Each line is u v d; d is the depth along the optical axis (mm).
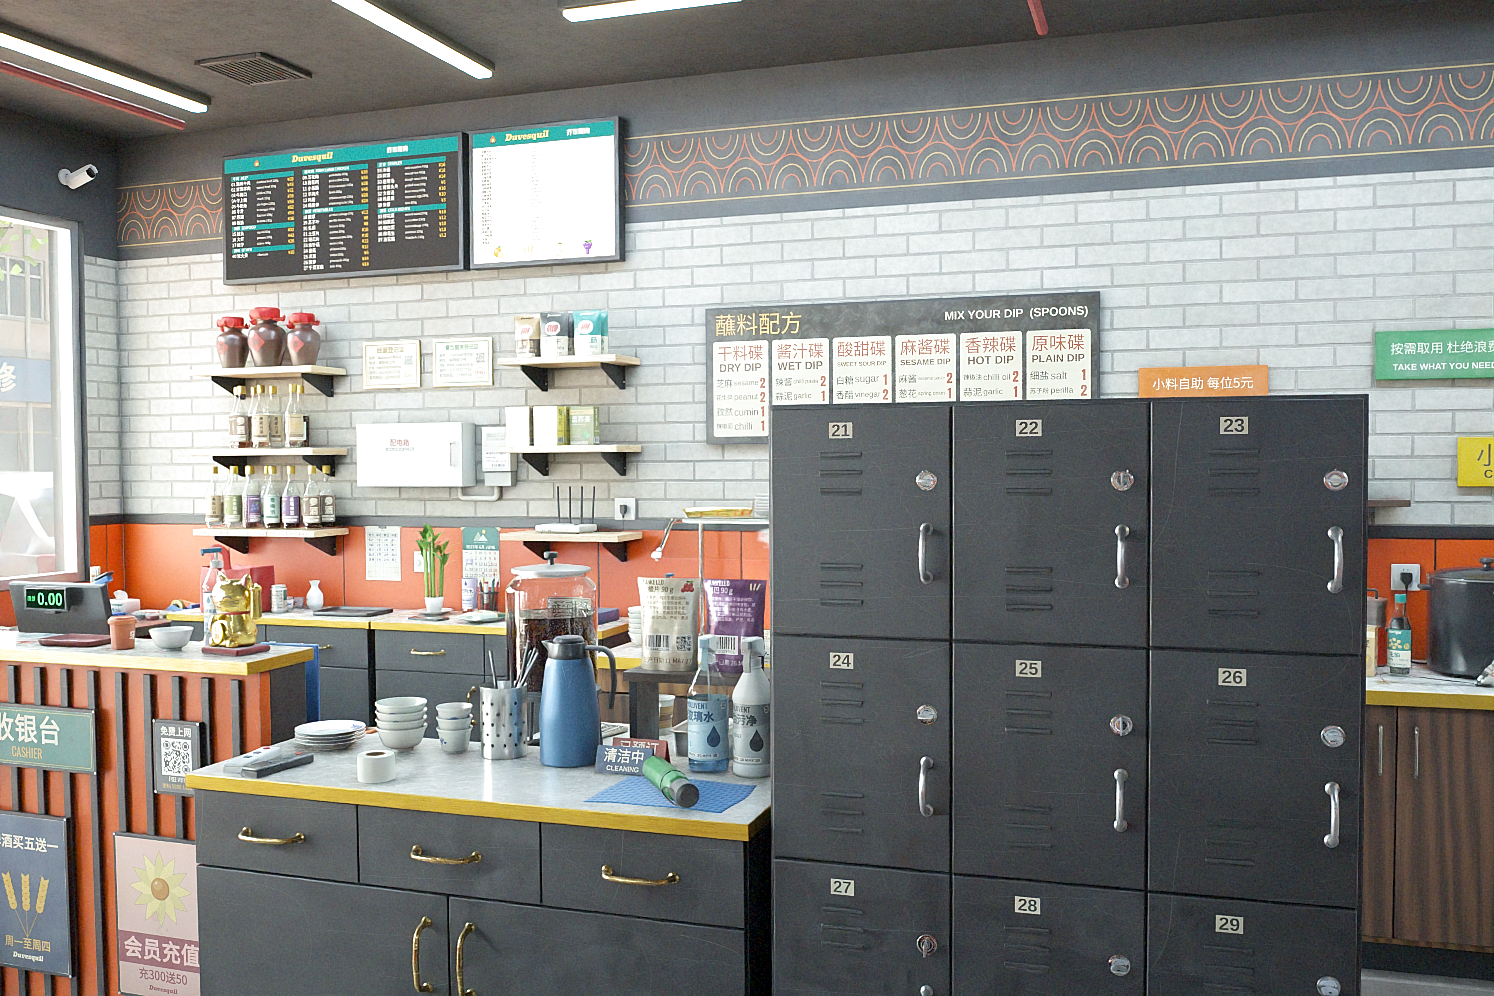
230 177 5604
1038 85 4568
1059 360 4551
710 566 5021
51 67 4761
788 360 4865
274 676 2994
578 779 2545
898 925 2168
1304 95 4293
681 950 2284
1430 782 3670
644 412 5087
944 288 4698
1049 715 2077
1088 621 2053
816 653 2197
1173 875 2024
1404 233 4212
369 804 2469
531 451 4983
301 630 5169
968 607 2113
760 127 4897
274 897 2559
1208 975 2012
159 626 5420
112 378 5867
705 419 5008
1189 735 2010
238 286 5681
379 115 5425
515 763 2682
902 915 2165
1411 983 3692
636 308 5086
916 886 2156
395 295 5429
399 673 5030
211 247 5721
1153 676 2024
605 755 2606
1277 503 1958
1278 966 1979
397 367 5422
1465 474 4161
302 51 4626
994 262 4638
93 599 3417
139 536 5902
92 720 3073
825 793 2196
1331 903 1952
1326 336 4298
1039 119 4570
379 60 4745
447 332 5355
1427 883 3680
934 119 4688
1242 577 1977
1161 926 2032
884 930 2176
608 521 5147
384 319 5450
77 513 5716
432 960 2448
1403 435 4236
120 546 5917
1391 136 4213
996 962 2117
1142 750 2033
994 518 2095
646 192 5053
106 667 3084
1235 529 1979
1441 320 4188
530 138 5138
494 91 5167
